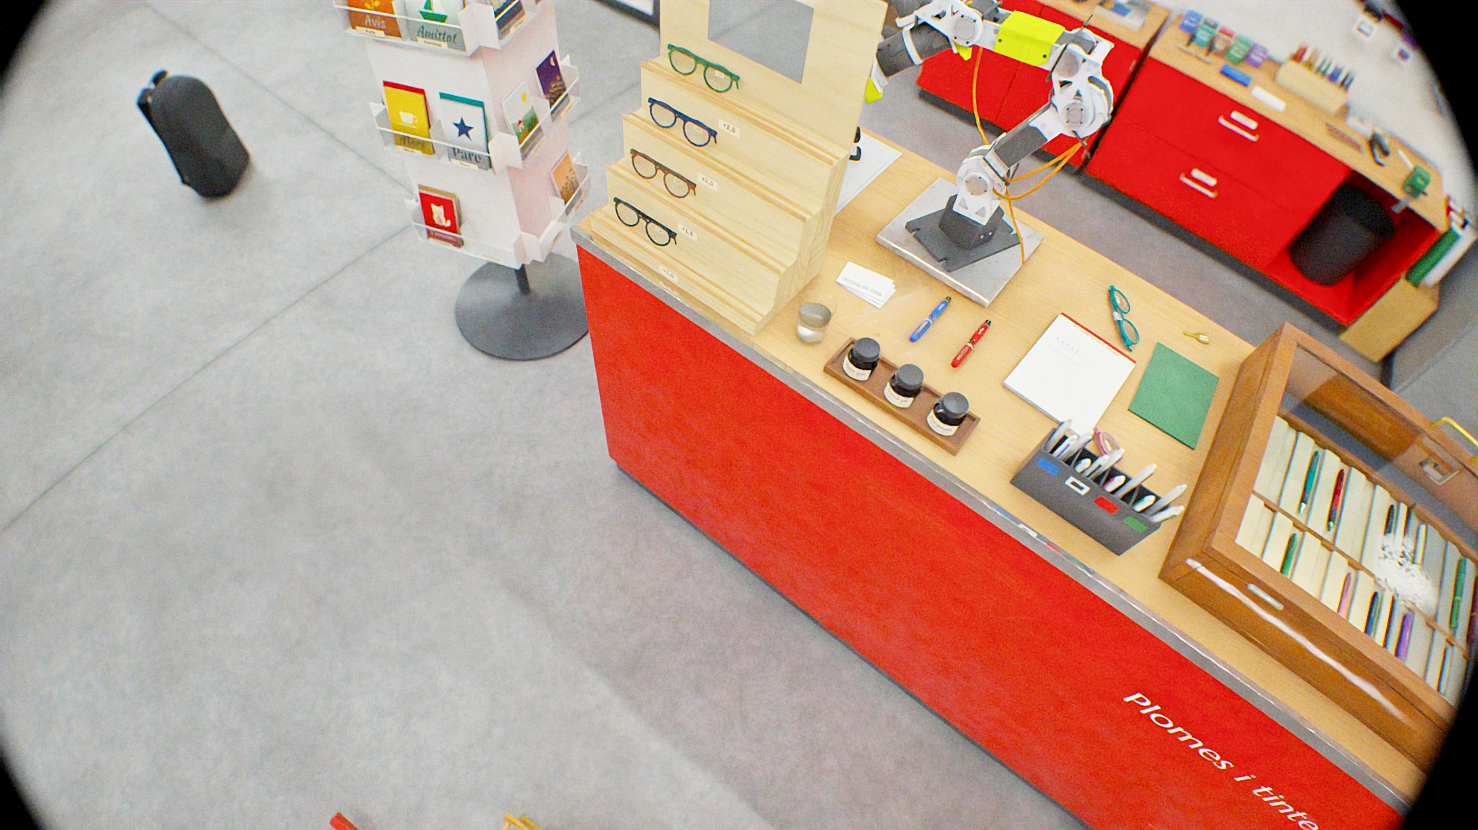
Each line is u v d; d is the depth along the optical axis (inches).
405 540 71.86
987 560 41.50
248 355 83.08
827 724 64.81
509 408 81.33
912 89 122.59
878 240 47.89
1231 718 35.66
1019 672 48.02
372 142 106.14
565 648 67.10
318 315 87.04
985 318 45.01
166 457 74.83
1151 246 104.49
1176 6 95.95
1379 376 93.88
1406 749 30.22
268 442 76.84
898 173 52.44
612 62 121.22
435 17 50.09
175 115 85.65
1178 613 34.84
